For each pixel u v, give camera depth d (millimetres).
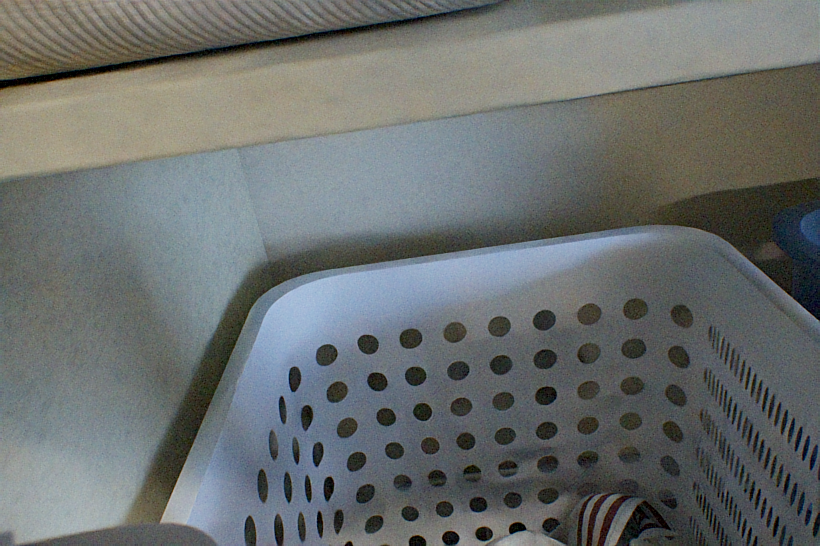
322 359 829
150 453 407
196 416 485
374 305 617
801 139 719
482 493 720
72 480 323
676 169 730
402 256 767
